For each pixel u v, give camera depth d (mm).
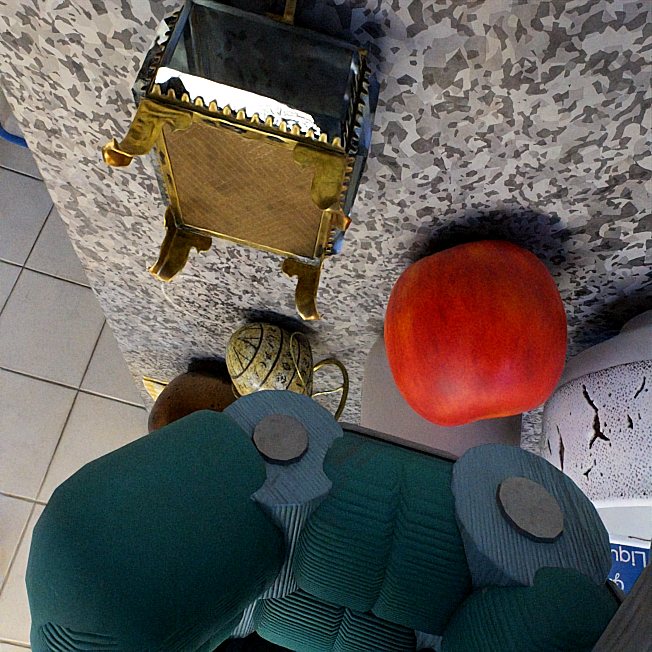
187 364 405
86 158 194
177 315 317
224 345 347
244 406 50
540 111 134
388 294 237
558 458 186
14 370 942
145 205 214
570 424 182
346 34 127
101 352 994
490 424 217
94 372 978
